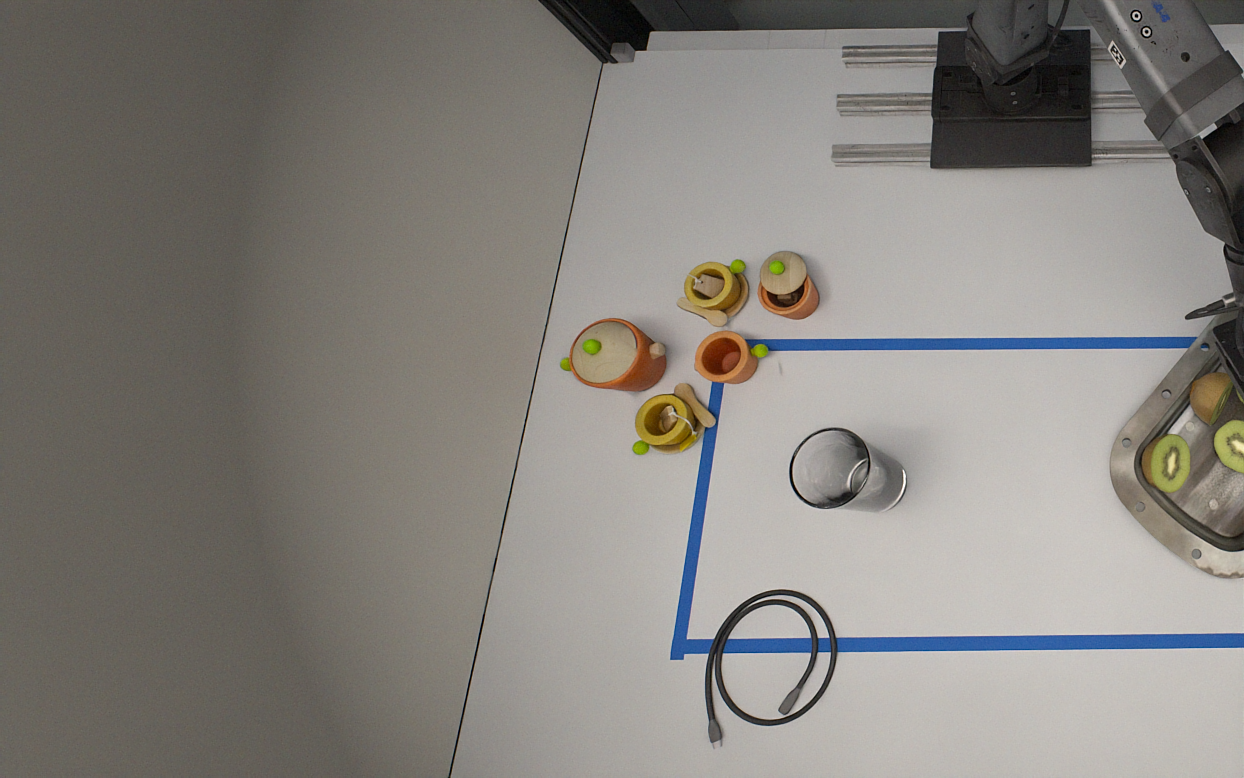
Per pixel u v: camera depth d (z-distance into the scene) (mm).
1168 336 861
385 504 668
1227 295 623
